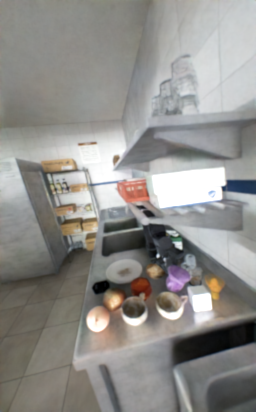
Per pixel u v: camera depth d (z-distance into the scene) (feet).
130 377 1.763
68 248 7.901
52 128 6.968
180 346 1.781
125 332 1.571
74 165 6.542
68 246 7.968
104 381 1.508
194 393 1.117
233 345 2.305
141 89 3.700
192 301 1.722
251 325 1.655
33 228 5.463
